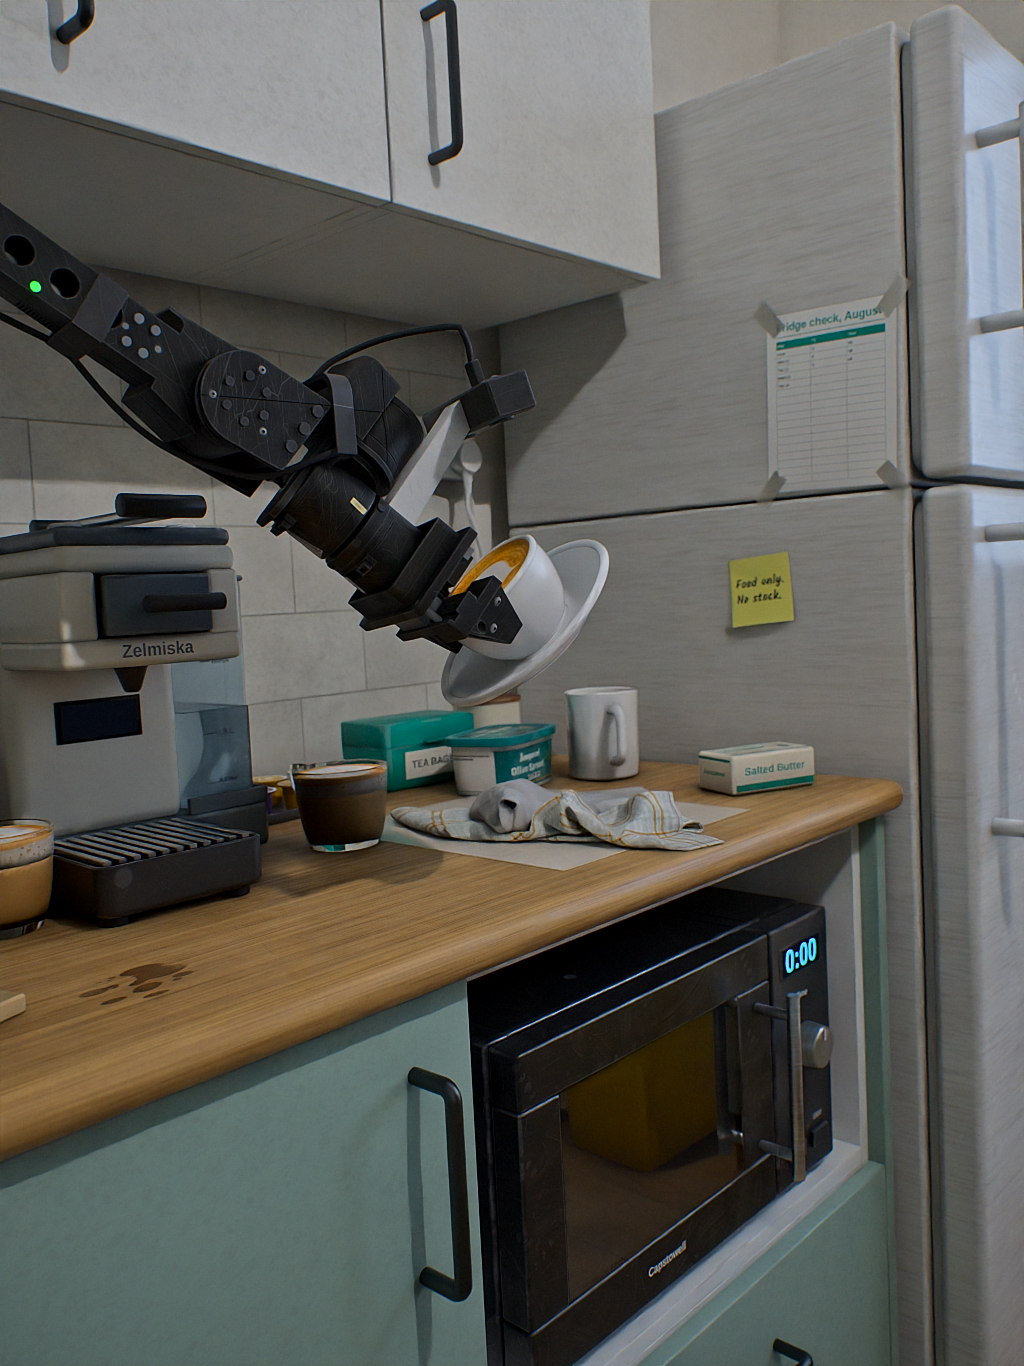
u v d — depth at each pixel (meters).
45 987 0.646
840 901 1.185
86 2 0.761
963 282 1.112
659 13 1.862
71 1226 0.541
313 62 0.946
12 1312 0.521
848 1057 1.194
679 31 1.904
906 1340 1.242
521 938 0.742
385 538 0.741
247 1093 0.613
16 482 1.090
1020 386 1.221
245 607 1.280
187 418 0.675
